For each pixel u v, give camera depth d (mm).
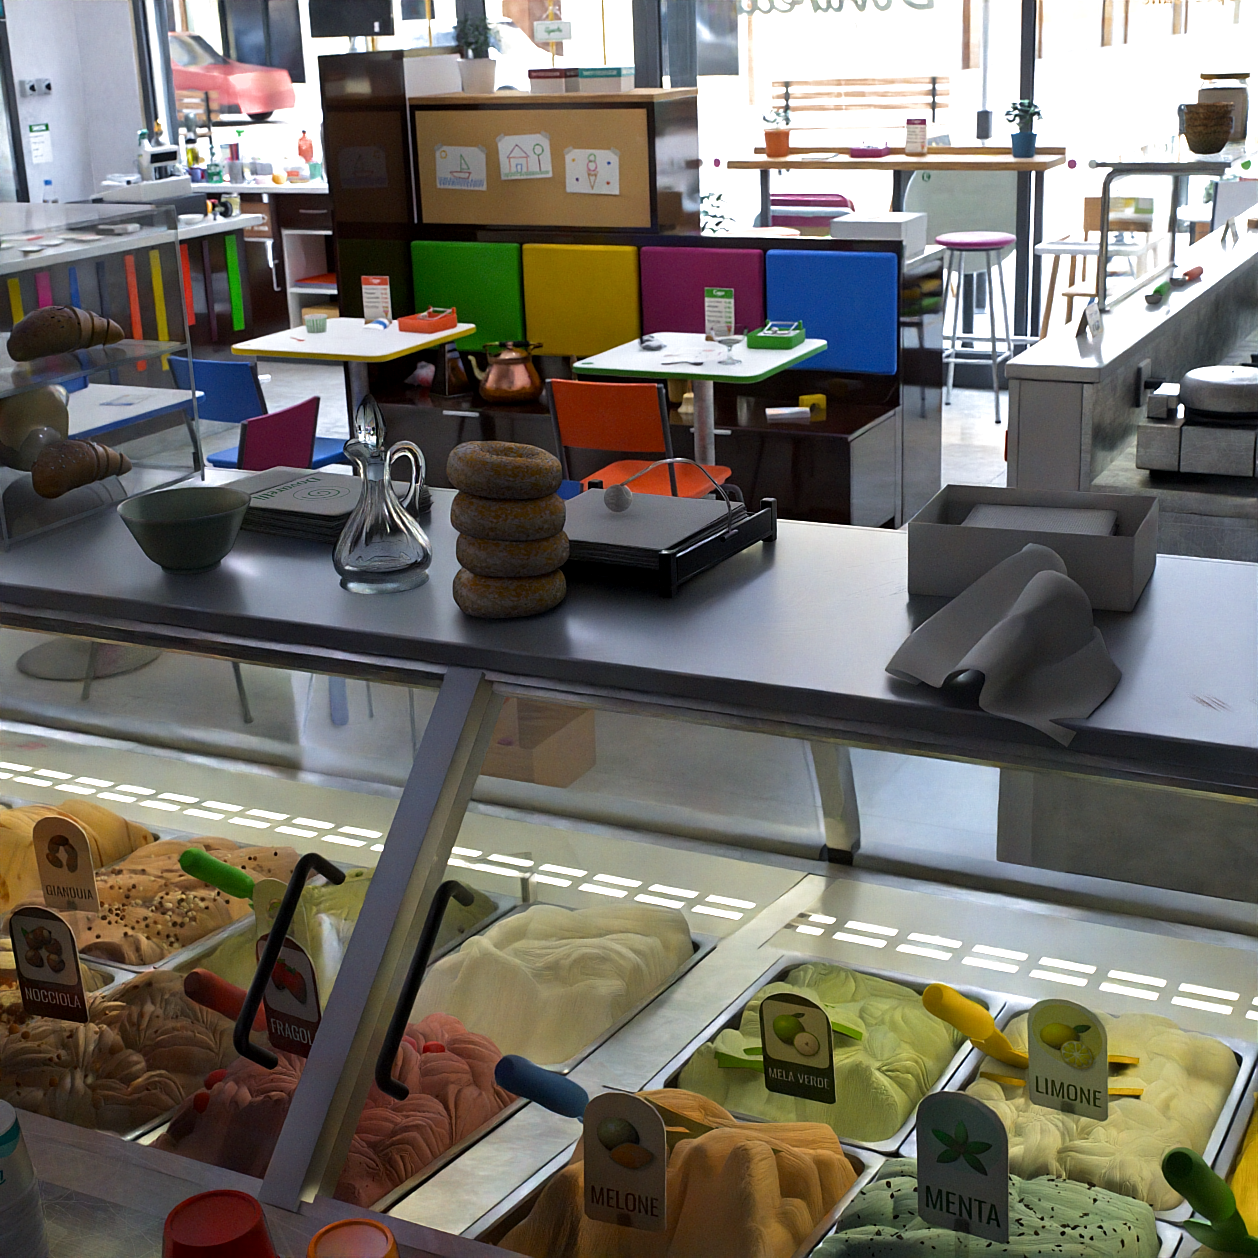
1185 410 3537
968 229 9139
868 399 6498
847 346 6432
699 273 6597
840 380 6524
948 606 1432
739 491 5625
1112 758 1313
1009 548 1566
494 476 1544
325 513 1833
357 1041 1422
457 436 6732
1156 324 3820
